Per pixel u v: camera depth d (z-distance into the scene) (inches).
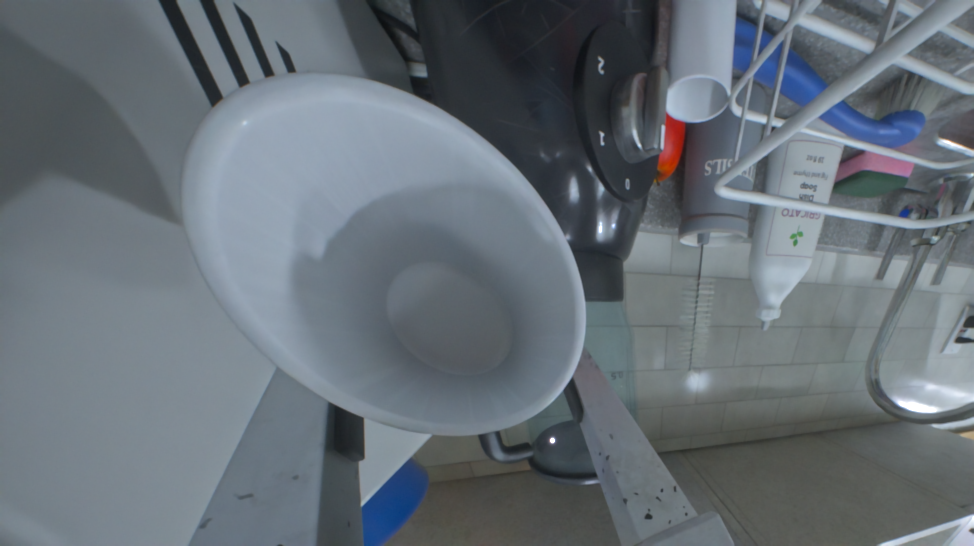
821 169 11.23
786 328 19.98
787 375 22.22
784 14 5.97
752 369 20.93
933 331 24.62
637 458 2.40
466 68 5.22
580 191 6.45
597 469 2.64
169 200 2.55
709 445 23.60
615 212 7.20
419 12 5.22
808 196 11.64
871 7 6.60
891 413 18.74
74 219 2.00
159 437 2.33
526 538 13.96
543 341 2.57
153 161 2.46
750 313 18.57
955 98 9.18
